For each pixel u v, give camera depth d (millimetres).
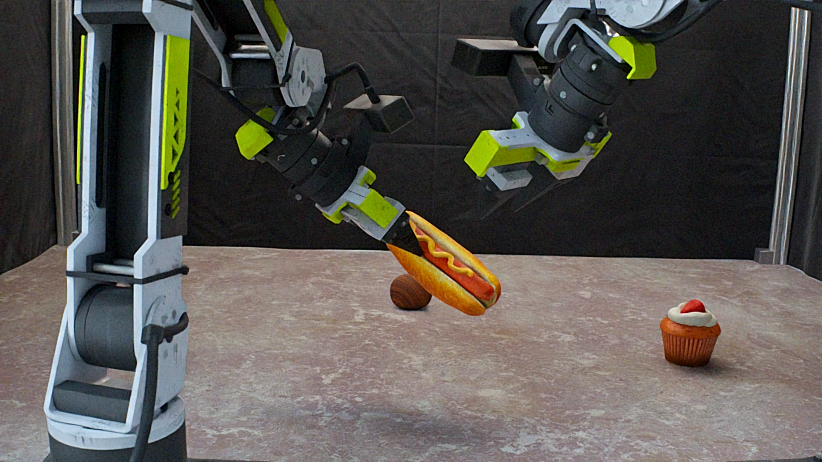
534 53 753
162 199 518
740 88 1517
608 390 897
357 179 808
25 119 1305
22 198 1308
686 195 1548
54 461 507
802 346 1063
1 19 1200
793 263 1541
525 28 699
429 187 1518
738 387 912
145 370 507
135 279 506
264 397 839
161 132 512
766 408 852
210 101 1462
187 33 536
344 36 1455
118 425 497
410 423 795
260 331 1048
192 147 1477
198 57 1444
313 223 1517
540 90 704
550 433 783
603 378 933
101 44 524
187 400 819
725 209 1565
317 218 1516
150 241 518
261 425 772
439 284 828
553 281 1366
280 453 717
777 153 1543
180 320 543
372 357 974
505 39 1470
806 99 1491
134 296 508
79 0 496
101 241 546
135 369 525
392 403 841
